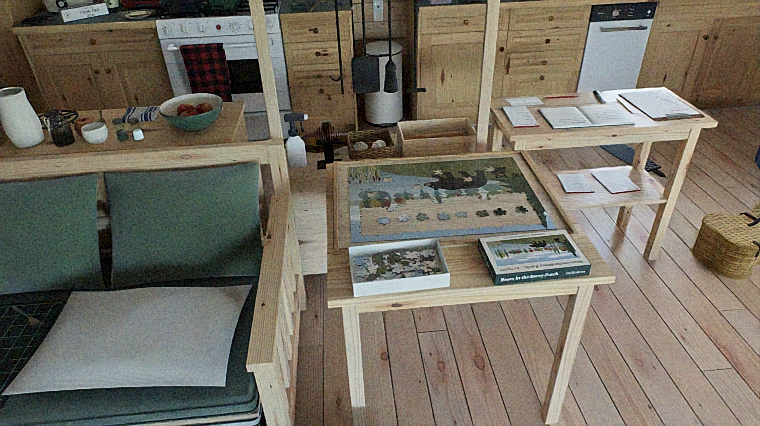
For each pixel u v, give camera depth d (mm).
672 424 1852
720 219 2538
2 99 1872
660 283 2463
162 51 3394
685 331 2211
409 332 2249
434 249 1551
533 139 2116
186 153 1900
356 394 1670
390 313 2347
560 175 2601
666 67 3799
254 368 1344
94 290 1862
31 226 1786
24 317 1754
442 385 2016
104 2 3381
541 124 2178
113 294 1691
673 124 2144
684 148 2256
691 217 2902
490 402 1947
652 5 3518
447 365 2096
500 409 1921
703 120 2168
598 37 3611
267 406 1442
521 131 2128
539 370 2063
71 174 1903
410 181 1879
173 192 1832
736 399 1929
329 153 2203
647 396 1951
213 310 1626
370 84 2026
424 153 2244
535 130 2132
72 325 1572
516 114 2255
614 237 2769
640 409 1906
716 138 3696
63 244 1805
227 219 1838
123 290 1718
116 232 1842
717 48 3759
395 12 3955
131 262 1826
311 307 2392
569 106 2328
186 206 1819
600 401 1938
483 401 1952
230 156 1924
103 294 1699
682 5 3558
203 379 1454
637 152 2619
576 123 2151
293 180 2159
